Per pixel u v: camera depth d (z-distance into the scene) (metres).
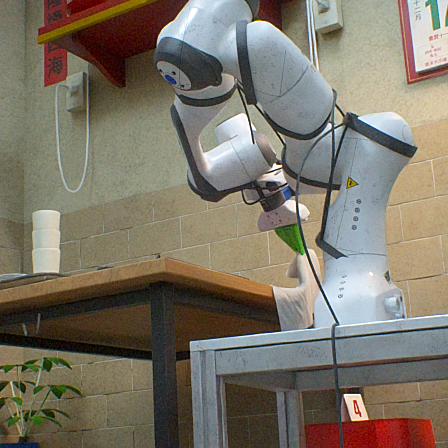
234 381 1.485
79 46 2.892
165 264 1.586
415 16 2.485
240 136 1.841
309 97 1.488
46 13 3.321
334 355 1.270
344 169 1.547
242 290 1.793
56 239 2.046
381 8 2.573
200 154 1.775
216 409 1.352
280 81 1.462
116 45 2.966
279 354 1.338
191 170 1.806
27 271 3.123
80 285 1.680
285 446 1.726
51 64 3.255
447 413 2.253
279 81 1.462
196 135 1.728
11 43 3.291
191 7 1.489
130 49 3.000
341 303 1.423
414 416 2.296
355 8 2.620
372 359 1.287
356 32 2.602
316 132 1.530
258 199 1.922
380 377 1.694
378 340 1.290
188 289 1.745
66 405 2.915
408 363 1.681
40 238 2.033
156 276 1.612
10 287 1.817
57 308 1.777
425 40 2.456
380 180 1.532
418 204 2.399
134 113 2.998
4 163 3.148
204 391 1.372
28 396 3.010
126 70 3.054
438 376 1.657
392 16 2.550
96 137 3.069
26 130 3.261
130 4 2.682
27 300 1.766
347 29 2.620
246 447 2.536
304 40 2.693
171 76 1.481
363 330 1.299
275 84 1.464
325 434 1.939
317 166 1.583
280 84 1.464
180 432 2.663
